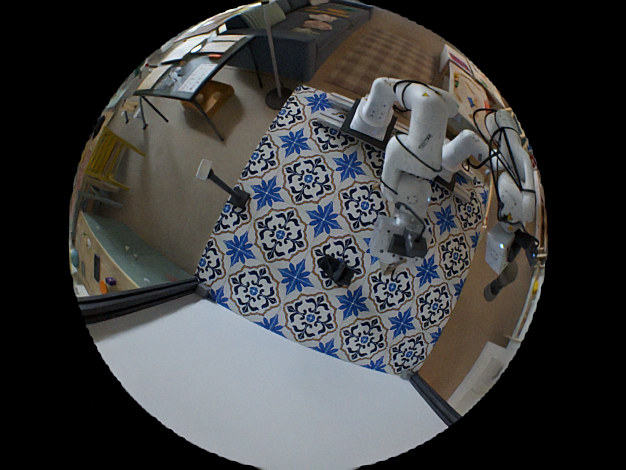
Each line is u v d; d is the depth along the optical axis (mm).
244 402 359
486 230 1697
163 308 555
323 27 1333
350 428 369
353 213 868
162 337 421
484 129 1331
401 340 835
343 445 287
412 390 683
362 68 1796
